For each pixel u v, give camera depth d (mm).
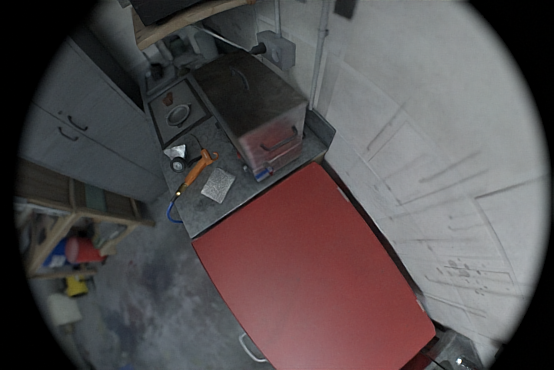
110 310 1168
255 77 350
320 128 537
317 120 521
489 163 160
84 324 1087
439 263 366
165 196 1503
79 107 481
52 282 1155
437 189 279
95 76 446
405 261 533
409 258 500
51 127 421
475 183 196
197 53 803
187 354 1082
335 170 660
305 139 590
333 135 504
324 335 408
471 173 196
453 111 176
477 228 220
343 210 510
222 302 1230
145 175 1163
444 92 172
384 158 380
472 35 94
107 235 1070
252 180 553
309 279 458
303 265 470
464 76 134
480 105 135
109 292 1225
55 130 447
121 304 1196
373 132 364
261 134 328
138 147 929
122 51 630
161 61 823
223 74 360
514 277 159
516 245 149
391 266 455
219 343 1124
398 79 226
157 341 1106
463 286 299
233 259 480
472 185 203
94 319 1120
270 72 354
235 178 556
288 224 504
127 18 500
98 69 435
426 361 365
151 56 781
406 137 287
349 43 253
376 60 235
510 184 139
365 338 396
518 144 110
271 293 450
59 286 1199
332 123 487
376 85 273
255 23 415
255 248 488
